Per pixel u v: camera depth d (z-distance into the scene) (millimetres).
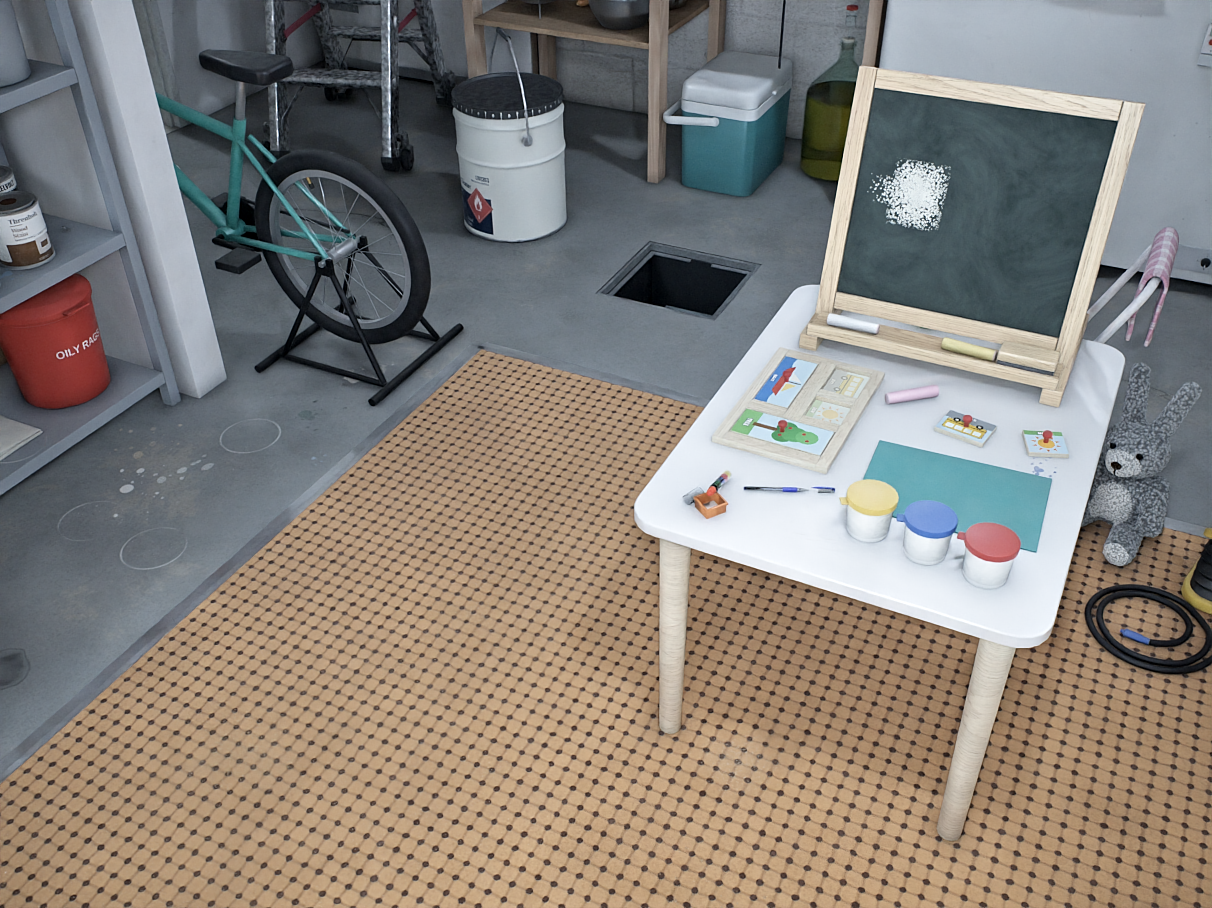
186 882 1798
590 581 2322
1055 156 1865
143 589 2332
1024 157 1885
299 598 2296
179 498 2564
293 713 2062
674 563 1771
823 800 1900
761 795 1909
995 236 1944
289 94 4590
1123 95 3019
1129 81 2995
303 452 2694
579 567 2356
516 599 2284
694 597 2282
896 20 3168
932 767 1950
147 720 2055
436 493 2555
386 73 3829
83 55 2410
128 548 2433
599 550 2397
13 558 2413
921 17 3135
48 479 2625
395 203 2708
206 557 2406
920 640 2182
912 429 1875
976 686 1636
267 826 1876
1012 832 1848
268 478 2617
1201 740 1990
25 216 2394
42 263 2458
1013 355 1924
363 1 3803
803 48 3976
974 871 1794
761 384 1963
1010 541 1556
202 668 2151
